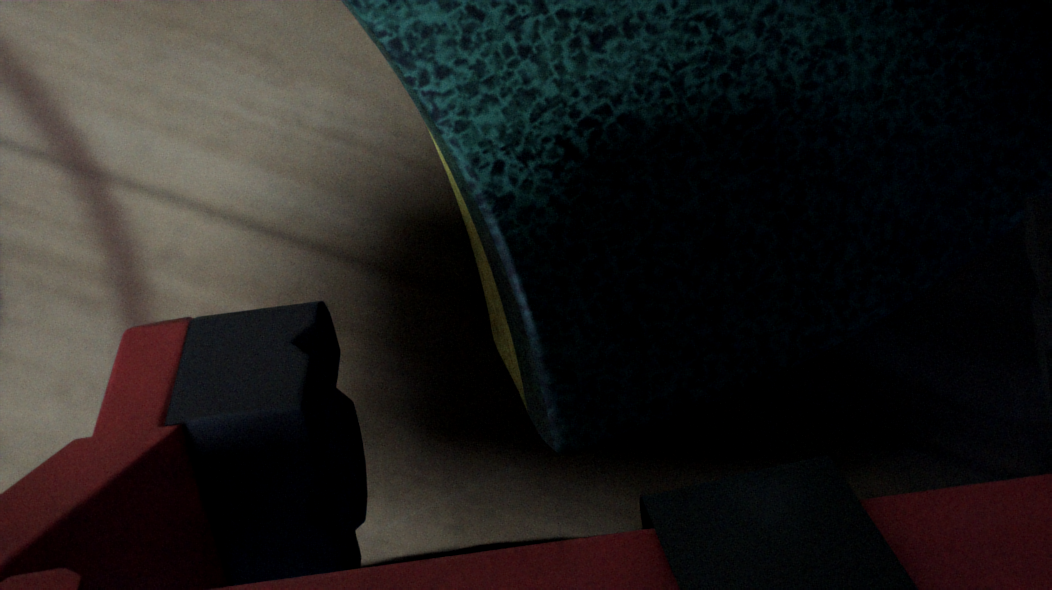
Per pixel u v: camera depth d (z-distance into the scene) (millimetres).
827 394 290
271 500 168
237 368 170
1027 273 289
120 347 175
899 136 247
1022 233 287
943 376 292
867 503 129
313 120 261
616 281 246
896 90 245
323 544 170
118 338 266
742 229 247
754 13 238
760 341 253
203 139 259
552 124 238
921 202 251
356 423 185
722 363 253
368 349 274
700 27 237
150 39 254
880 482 296
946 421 295
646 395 252
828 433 292
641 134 240
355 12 230
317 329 175
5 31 250
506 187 239
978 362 293
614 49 236
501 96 236
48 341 264
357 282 270
